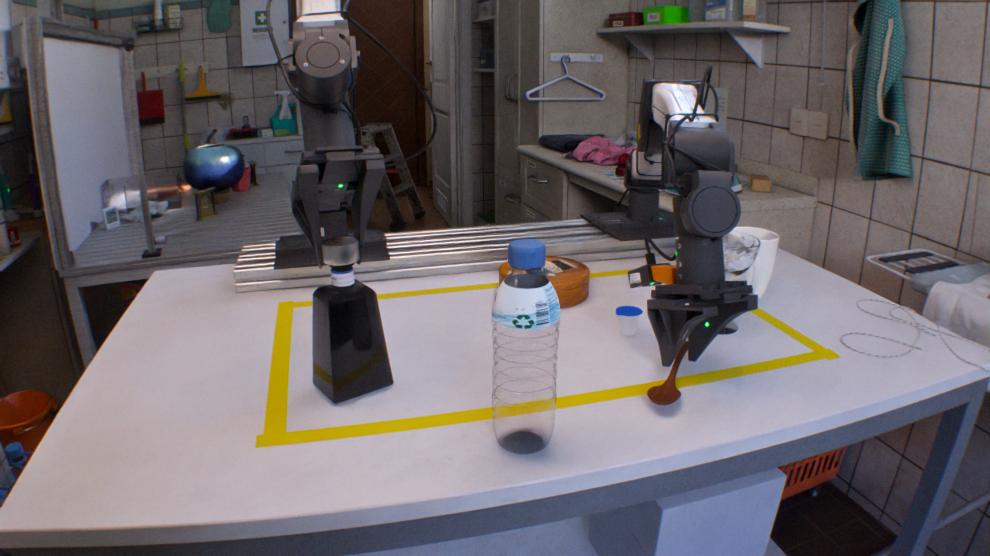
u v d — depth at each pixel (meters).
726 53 2.160
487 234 1.222
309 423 0.661
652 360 0.801
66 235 1.682
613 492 0.614
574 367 0.786
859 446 1.722
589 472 0.583
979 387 0.764
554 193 2.518
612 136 2.923
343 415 0.678
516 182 3.169
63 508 0.491
